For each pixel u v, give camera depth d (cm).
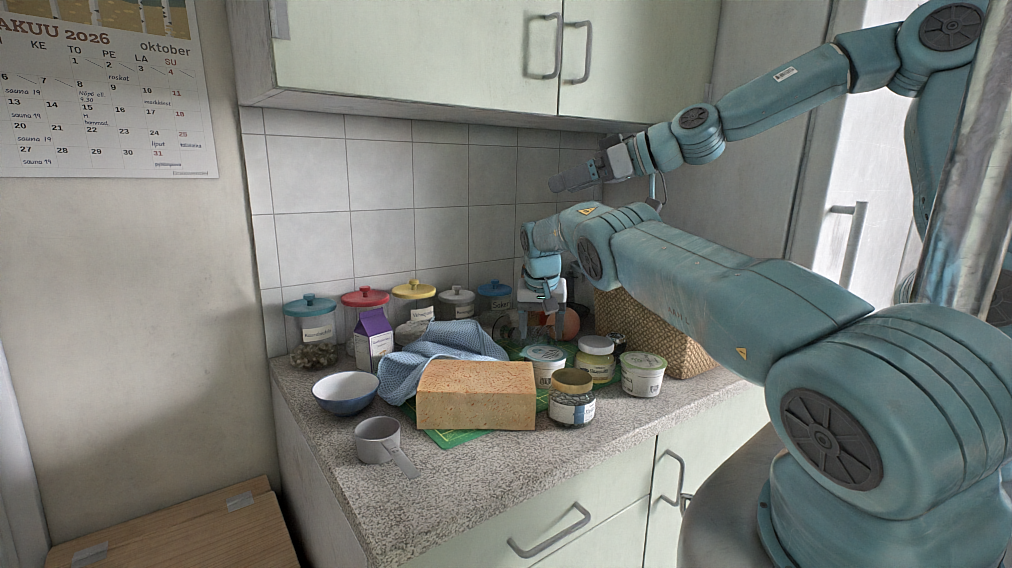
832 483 32.0
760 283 37.5
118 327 83.9
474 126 115.5
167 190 83.7
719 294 38.2
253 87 72.8
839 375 28.4
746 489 47.6
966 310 41.4
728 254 43.8
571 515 73.9
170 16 78.7
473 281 125.4
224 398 96.4
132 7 75.9
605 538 81.0
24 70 70.8
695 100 112.4
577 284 134.1
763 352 35.3
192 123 83.3
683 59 106.7
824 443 30.7
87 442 85.1
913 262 144.0
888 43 60.6
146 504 92.6
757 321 35.0
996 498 31.1
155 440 91.0
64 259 78.0
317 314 91.2
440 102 74.8
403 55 69.9
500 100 81.2
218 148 86.6
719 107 68.8
